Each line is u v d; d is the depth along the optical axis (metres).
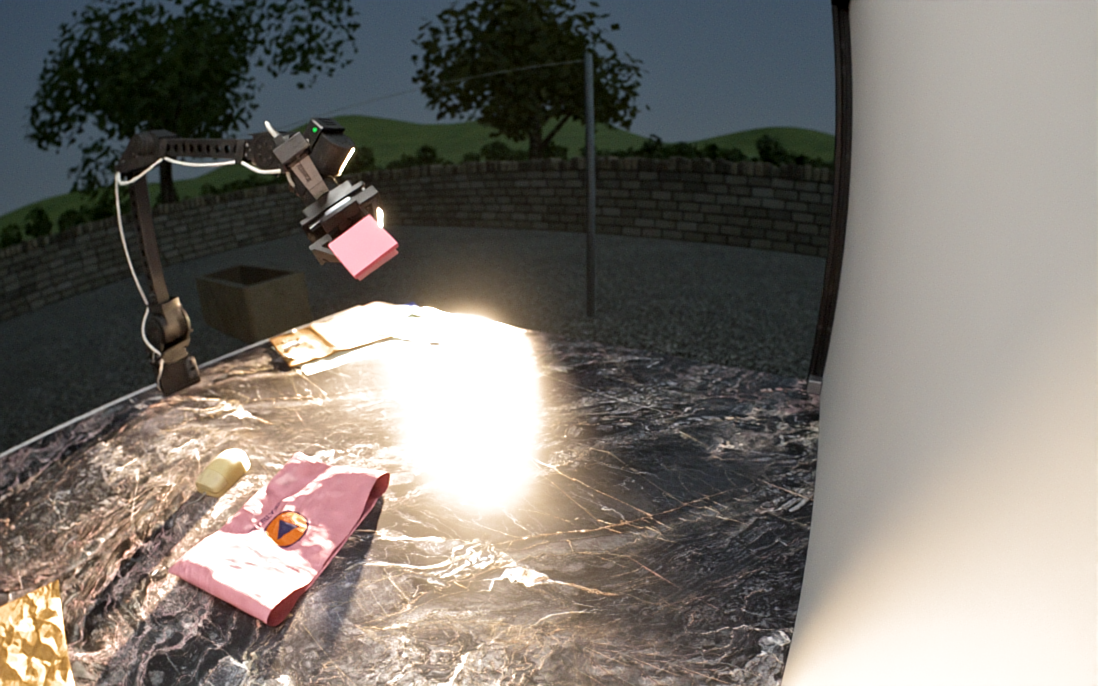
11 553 0.342
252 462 0.643
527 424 0.761
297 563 0.455
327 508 0.552
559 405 0.818
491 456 0.677
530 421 0.770
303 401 0.840
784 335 3.350
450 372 0.959
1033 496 0.072
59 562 0.366
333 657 0.350
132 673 0.270
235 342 3.532
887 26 0.289
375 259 0.544
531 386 0.891
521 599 0.431
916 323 0.223
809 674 0.235
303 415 0.789
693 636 0.374
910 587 0.137
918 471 0.172
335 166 0.600
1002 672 0.055
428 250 7.235
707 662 0.344
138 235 0.753
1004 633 0.062
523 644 0.379
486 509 0.566
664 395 0.839
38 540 0.385
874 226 0.410
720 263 5.849
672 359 0.990
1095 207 0.055
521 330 1.187
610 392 0.858
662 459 0.654
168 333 0.815
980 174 0.130
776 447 0.659
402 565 0.472
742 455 0.648
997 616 0.068
